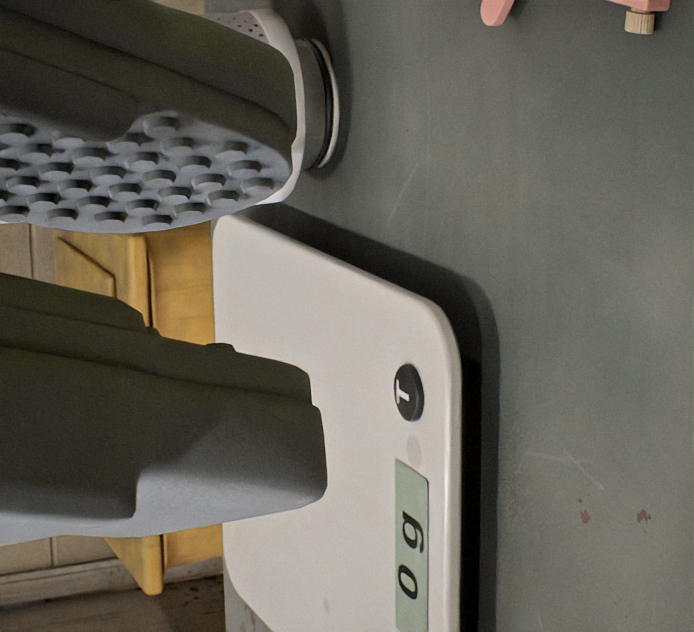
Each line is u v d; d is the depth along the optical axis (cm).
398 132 51.2
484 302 46.9
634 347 39.4
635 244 38.9
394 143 51.6
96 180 13.1
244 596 66.2
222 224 63.6
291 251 56.5
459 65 46.7
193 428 11.3
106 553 251.2
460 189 47.5
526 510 45.7
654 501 39.3
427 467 47.6
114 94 11.5
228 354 11.8
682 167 36.6
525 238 44.1
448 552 47.1
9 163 12.6
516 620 47.0
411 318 47.5
